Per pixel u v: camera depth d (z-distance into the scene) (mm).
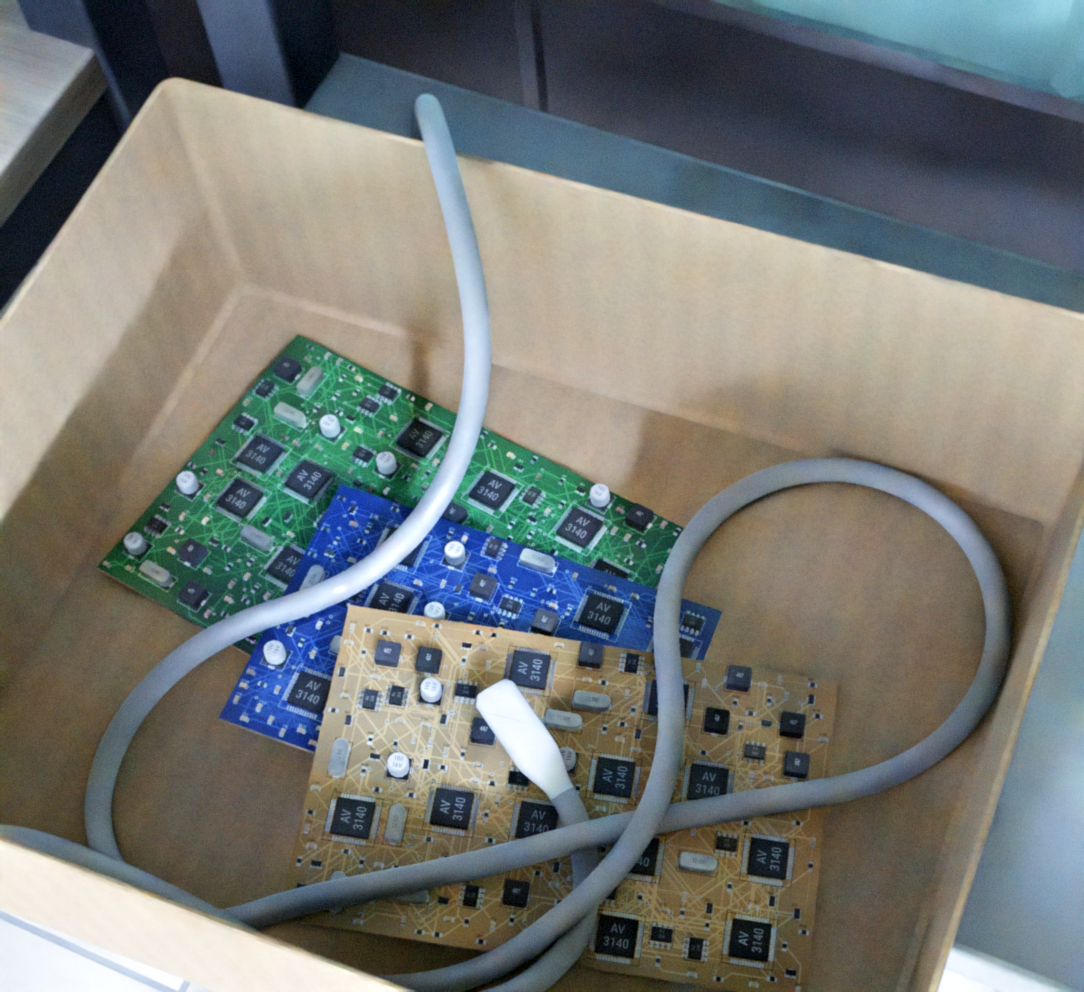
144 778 469
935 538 490
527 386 522
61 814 466
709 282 455
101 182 451
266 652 462
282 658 464
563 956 418
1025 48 499
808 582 486
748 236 432
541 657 459
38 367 451
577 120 610
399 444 509
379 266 507
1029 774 458
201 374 530
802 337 461
